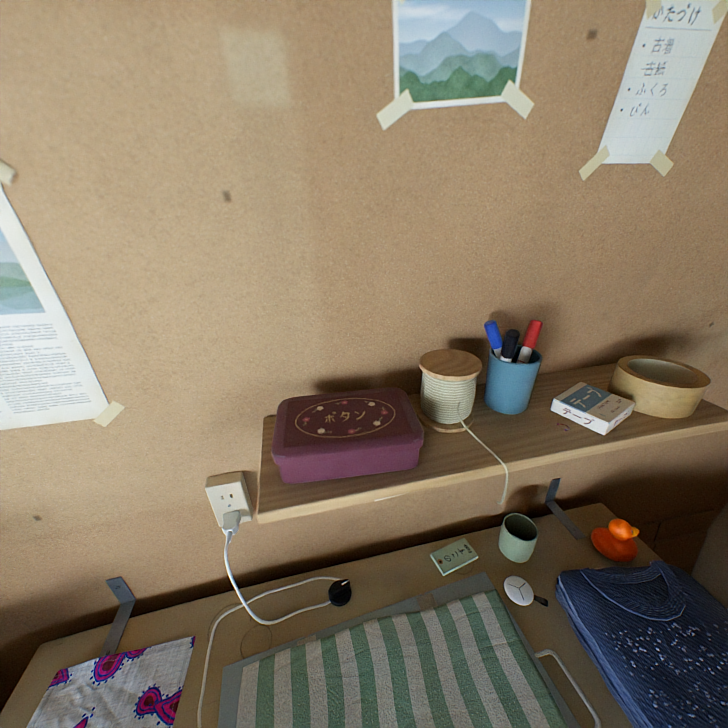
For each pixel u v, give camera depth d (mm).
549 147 424
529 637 565
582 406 470
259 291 428
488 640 555
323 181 386
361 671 526
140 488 528
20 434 448
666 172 473
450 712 485
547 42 374
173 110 331
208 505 575
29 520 511
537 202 454
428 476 396
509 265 488
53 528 527
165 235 377
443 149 398
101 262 376
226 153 355
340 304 460
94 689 533
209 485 529
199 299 417
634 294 564
